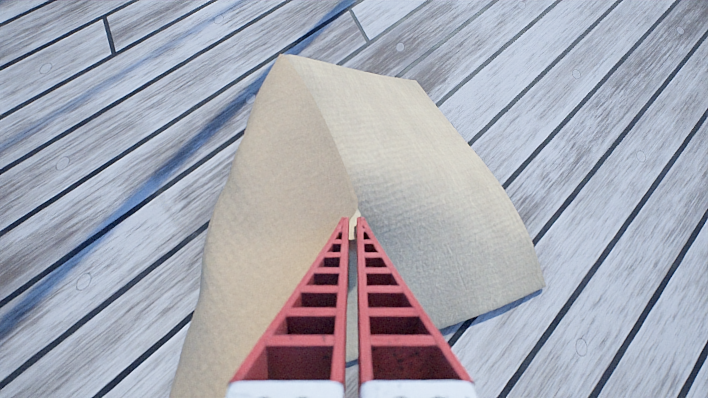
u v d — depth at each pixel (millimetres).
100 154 244
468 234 213
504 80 297
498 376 212
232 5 304
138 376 197
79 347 200
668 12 345
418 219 199
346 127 197
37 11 285
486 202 224
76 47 275
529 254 229
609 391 214
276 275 141
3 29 276
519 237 228
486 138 274
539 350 219
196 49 284
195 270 221
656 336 228
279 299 139
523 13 328
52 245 220
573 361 219
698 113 300
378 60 294
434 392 72
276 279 141
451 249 209
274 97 163
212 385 122
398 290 108
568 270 240
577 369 217
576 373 216
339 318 94
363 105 214
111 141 248
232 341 127
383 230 193
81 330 204
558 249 245
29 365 195
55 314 206
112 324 206
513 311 227
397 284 112
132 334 205
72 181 236
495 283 220
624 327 229
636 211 261
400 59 296
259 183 148
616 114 293
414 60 297
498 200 231
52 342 200
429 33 310
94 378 195
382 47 300
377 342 86
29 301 207
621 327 229
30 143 243
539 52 312
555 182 264
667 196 268
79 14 287
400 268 202
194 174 244
